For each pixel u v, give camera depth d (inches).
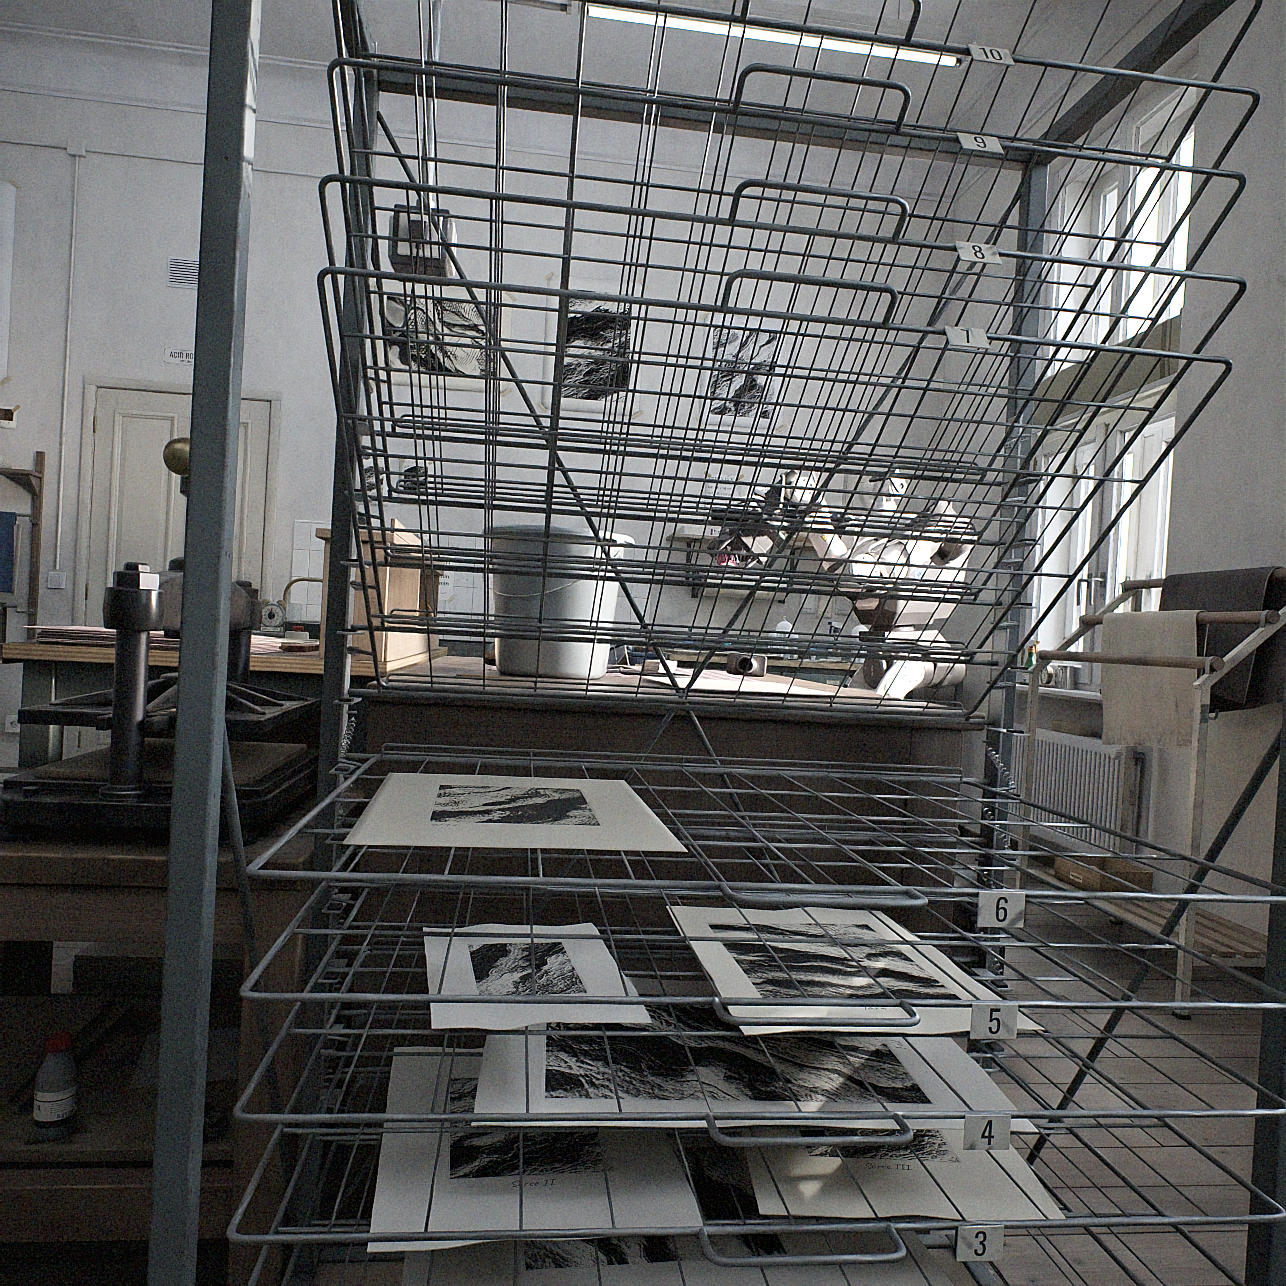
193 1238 29.22
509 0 143.28
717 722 56.61
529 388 219.34
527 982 36.88
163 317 209.27
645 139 219.44
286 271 212.24
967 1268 53.79
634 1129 33.37
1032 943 35.09
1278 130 129.60
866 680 109.90
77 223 206.72
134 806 52.12
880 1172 37.17
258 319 211.73
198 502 28.26
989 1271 53.44
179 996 28.48
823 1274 36.04
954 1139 40.00
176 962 28.45
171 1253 28.61
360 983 54.38
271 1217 52.13
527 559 50.16
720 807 56.90
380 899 54.42
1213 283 140.46
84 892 51.04
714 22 182.99
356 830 31.54
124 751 53.02
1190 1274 62.98
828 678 199.64
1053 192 196.96
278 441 212.27
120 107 207.30
